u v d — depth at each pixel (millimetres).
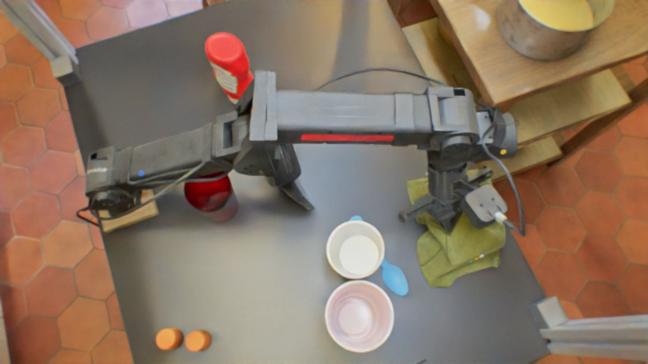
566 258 1549
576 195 1620
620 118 1282
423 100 550
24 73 1748
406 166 829
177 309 746
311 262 772
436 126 535
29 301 1483
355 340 704
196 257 773
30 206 1583
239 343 730
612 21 819
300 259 774
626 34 811
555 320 713
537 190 1624
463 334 739
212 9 932
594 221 1591
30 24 775
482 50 797
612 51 799
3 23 1819
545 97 1199
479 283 765
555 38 730
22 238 1548
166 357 722
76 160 1639
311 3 940
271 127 501
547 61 791
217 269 767
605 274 1533
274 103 511
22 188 1604
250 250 778
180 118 854
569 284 1521
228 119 578
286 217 797
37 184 1609
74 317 1469
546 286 1518
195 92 872
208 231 787
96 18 1831
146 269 765
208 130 592
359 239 771
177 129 847
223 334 734
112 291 1496
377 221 796
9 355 1431
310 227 791
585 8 797
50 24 811
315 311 747
